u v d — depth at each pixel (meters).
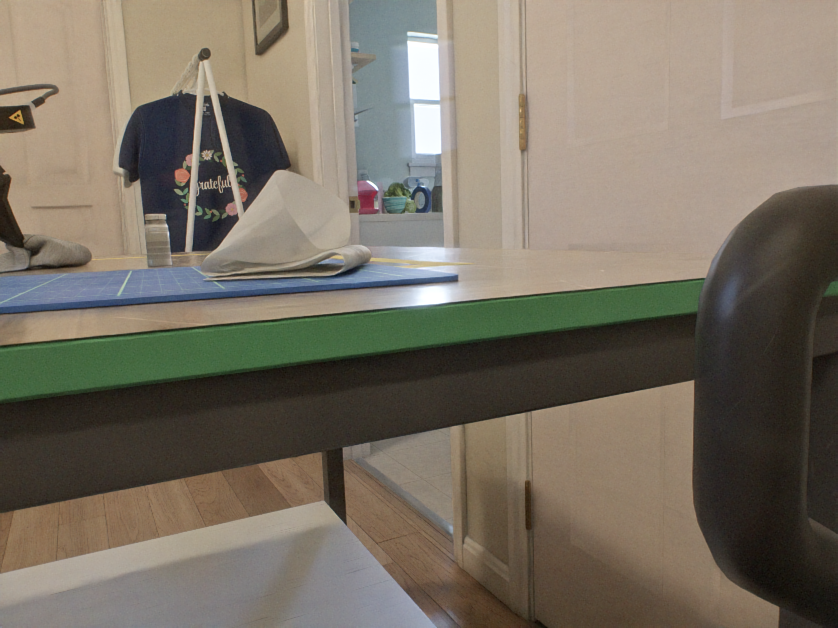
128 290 0.346
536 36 1.198
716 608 0.966
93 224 2.887
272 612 1.053
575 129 1.137
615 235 1.070
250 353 0.232
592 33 1.075
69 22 2.772
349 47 2.250
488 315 0.276
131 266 0.721
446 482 2.154
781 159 0.810
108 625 1.034
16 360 0.200
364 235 2.610
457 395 0.285
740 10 0.845
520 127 1.242
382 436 0.270
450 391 0.283
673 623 1.039
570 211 1.161
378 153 4.035
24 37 2.699
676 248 0.964
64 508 2.061
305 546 1.270
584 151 1.116
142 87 2.844
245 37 2.995
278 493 2.116
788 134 0.799
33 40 2.714
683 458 0.990
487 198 1.386
